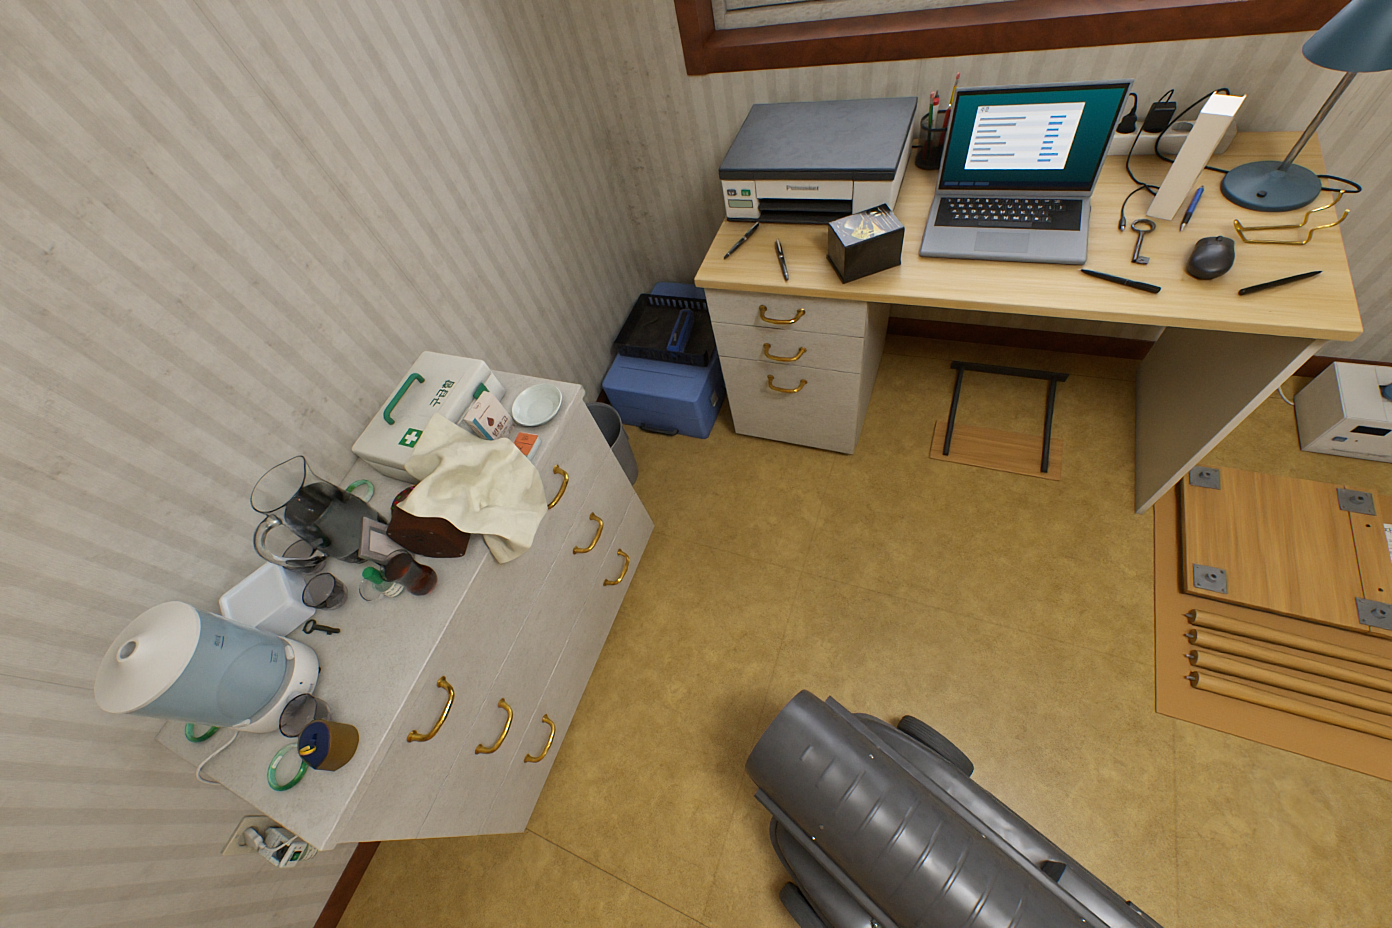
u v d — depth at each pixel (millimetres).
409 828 1001
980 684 1392
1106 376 1752
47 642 816
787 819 1014
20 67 684
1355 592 1272
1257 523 1391
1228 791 1186
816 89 1441
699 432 1943
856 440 1741
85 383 796
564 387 1187
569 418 1164
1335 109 1127
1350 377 1424
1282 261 999
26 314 730
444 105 1235
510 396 1210
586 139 1713
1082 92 1067
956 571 1547
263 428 1028
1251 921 1081
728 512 1803
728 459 1909
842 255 1169
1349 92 1099
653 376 1888
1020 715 1339
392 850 1500
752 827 1344
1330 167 1205
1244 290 972
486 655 1103
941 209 1245
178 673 736
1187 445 1319
